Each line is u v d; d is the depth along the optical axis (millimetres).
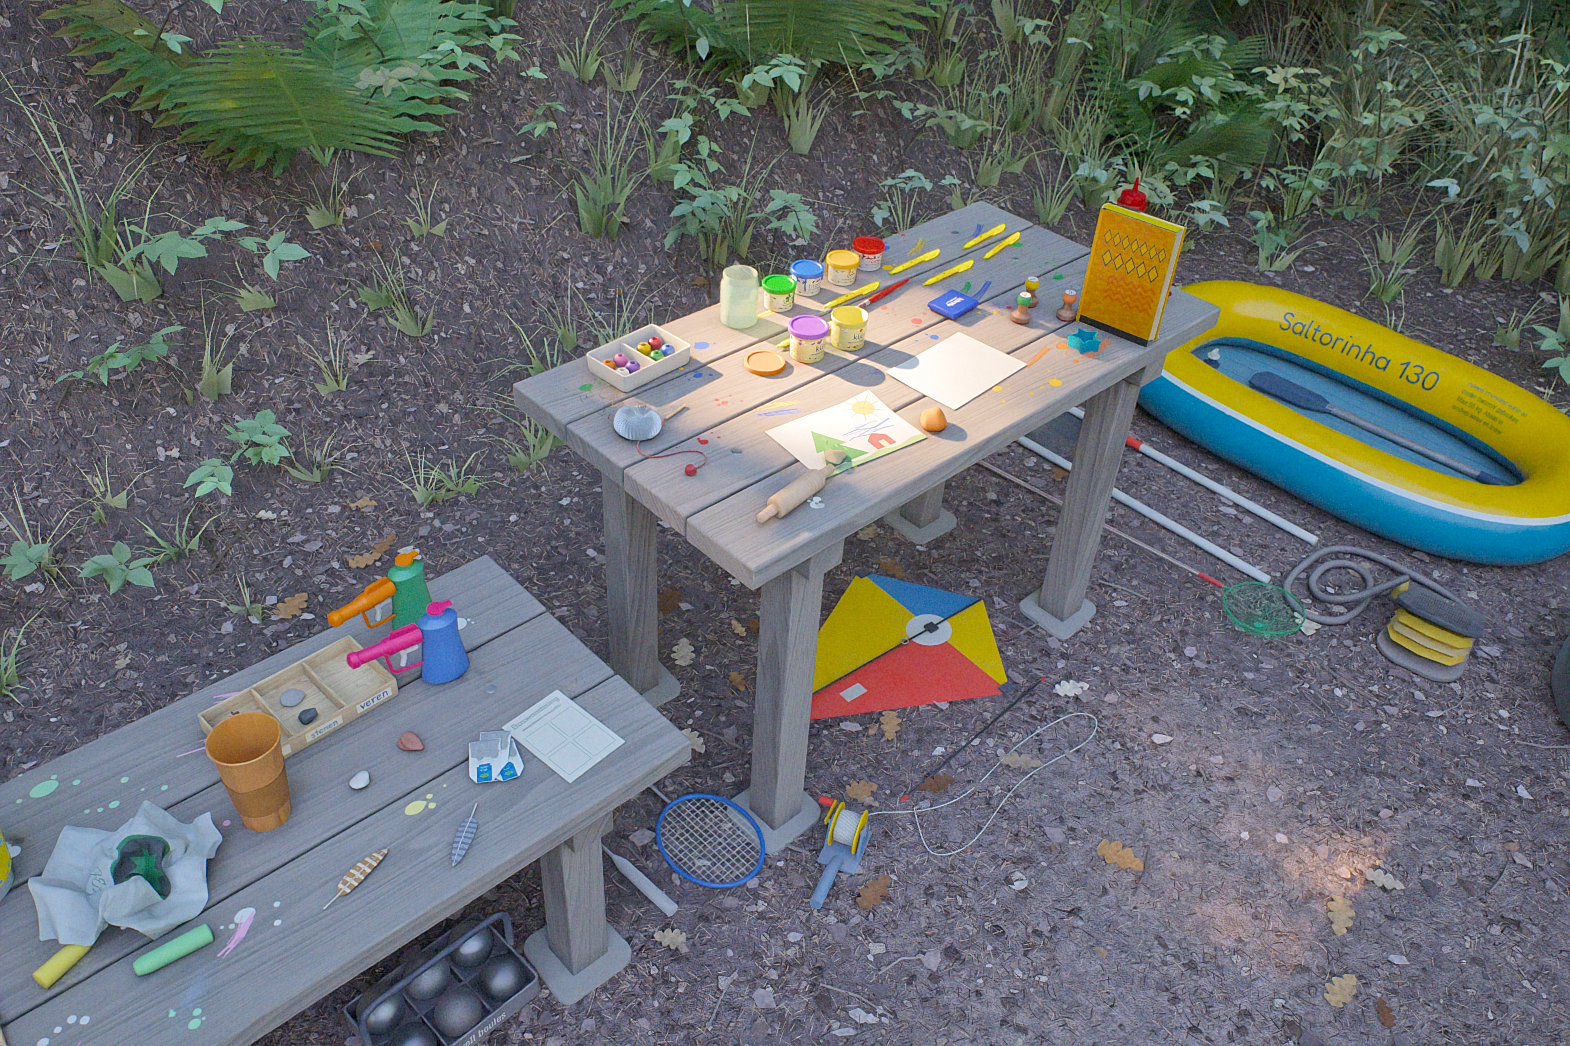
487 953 2014
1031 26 4214
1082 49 4637
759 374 2110
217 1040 1439
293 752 1765
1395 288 4063
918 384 2112
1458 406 3337
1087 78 4670
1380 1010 2066
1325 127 4893
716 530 1782
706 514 1810
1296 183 4372
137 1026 1446
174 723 1802
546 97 3285
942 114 3713
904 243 2531
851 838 2207
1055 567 2709
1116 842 2301
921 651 2669
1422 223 4228
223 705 1798
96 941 1527
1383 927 2191
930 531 2987
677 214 3264
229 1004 1473
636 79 3588
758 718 2156
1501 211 4514
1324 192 4711
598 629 2667
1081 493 2570
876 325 2265
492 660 1933
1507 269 4212
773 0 3514
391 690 1851
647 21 3559
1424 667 2699
